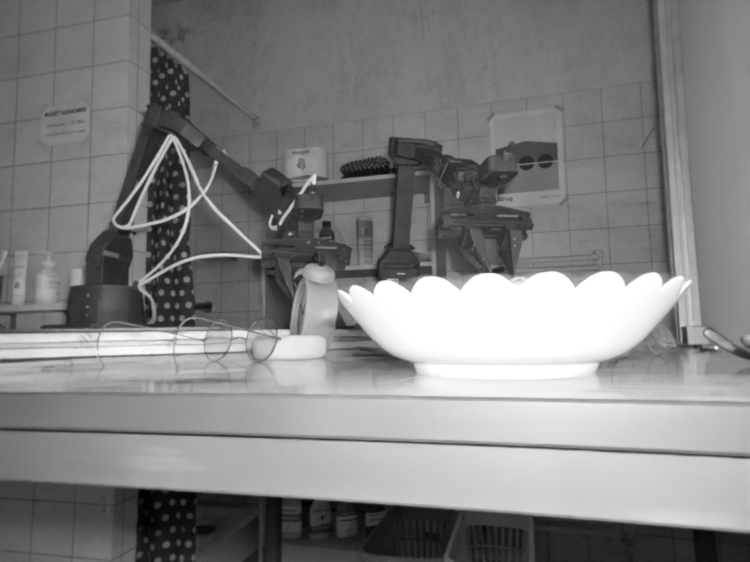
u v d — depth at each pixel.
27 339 0.851
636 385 0.264
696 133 1.059
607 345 0.296
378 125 2.520
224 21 2.806
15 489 1.652
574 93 2.292
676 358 0.521
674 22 1.141
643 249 2.161
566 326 0.277
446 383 0.287
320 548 2.108
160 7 2.924
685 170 1.107
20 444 0.298
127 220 1.055
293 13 2.700
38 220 1.730
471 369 0.316
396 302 0.296
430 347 0.306
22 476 0.295
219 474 0.264
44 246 1.713
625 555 2.077
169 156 1.996
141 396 0.269
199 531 2.283
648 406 0.208
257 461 0.260
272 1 2.739
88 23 1.750
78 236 1.682
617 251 2.186
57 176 1.726
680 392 0.232
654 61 2.219
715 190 0.970
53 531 1.601
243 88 2.737
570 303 0.269
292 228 0.967
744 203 0.850
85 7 1.759
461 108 2.419
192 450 0.269
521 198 2.308
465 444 0.234
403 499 0.239
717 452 0.201
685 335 1.053
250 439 0.262
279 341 0.607
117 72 1.701
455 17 2.468
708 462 0.210
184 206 1.960
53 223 1.712
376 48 2.560
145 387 0.296
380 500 0.242
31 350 0.852
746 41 0.825
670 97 1.128
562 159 2.278
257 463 0.259
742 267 0.868
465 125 2.407
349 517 2.158
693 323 1.078
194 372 0.418
